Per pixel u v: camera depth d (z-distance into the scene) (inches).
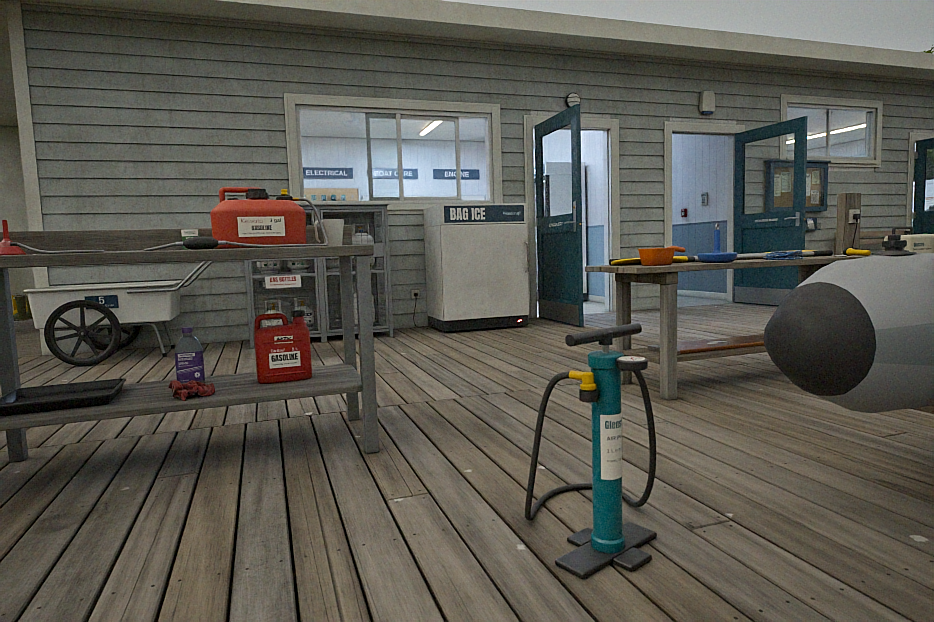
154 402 82.49
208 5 197.08
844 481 72.99
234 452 91.94
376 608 50.17
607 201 266.15
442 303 216.31
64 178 196.54
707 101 274.11
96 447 97.04
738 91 282.43
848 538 59.14
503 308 221.69
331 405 118.66
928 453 81.36
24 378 158.66
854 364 54.72
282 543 62.20
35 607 52.08
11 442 90.51
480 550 59.34
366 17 211.59
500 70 242.91
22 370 170.66
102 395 81.10
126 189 202.37
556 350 173.33
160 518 69.26
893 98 315.97
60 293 173.61
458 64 237.07
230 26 208.70
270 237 89.85
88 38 195.53
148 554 60.83
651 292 275.38
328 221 225.12
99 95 197.76
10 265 72.26
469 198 454.04
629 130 265.06
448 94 236.69
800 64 286.52
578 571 53.73
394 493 74.13
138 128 202.35
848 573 52.98
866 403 57.81
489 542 60.90
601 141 305.12
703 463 80.58
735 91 281.85
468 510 68.58
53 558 60.61
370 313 87.58
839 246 148.92
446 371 148.51
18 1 188.04
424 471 81.27
